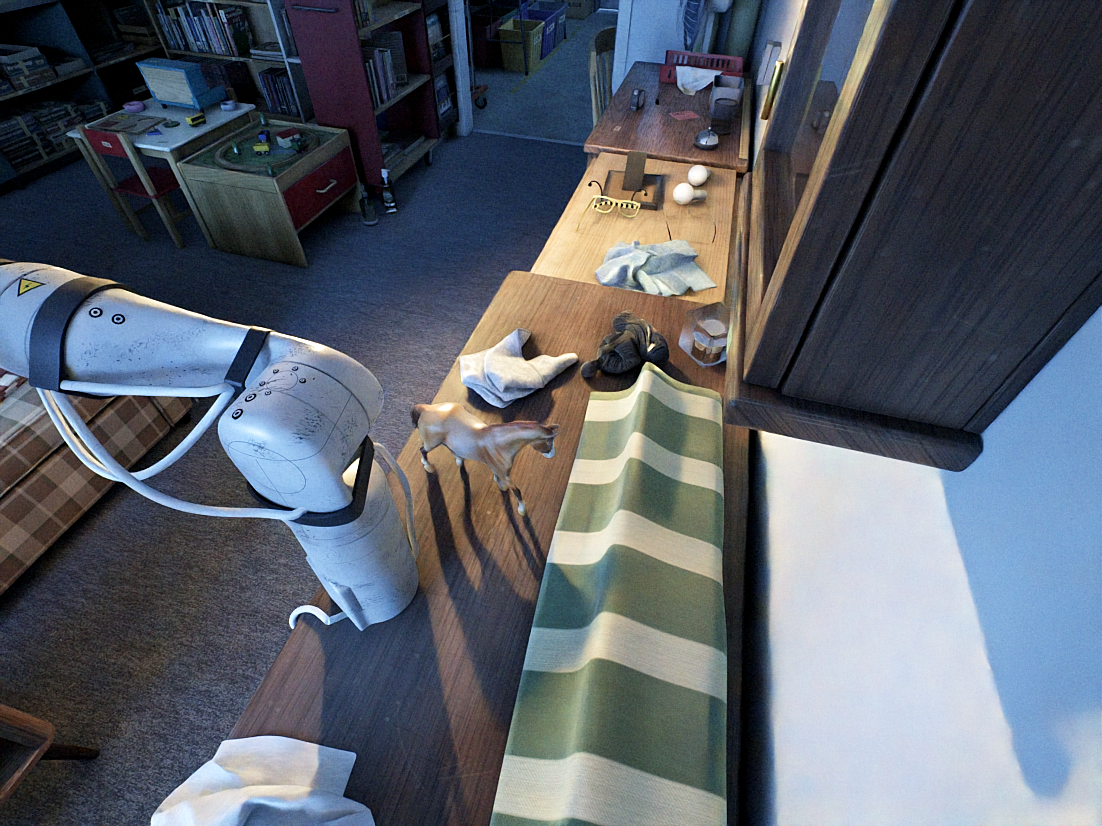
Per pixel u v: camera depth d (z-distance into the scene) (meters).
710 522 0.621
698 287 1.264
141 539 1.599
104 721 1.272
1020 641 0.233
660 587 0.548
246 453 0.377
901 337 0.261
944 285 0.238
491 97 4.389
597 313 0.999
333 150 2.619
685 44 2.689
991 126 0.194
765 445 0.770
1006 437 0.270
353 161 2.792
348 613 0.572
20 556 1.420
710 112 2.029
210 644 1.398
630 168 1.595
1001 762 0.229
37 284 0.399
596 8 6.661
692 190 1.520
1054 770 0.203
